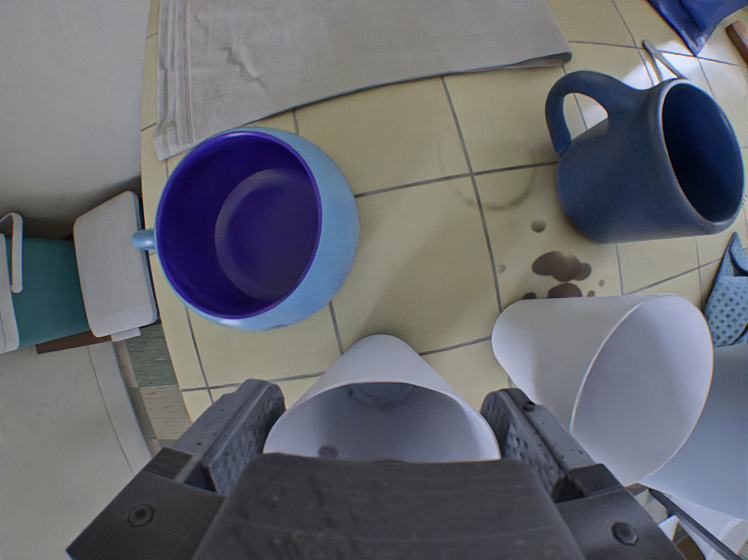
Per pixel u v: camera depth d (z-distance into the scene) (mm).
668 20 160
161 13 172
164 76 173
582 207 147
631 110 96
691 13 153
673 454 69
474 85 171
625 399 104
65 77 243
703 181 106
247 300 166
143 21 229
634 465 76
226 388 181
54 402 747
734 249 159
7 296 402
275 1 168
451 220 174
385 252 176
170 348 182
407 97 173
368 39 167
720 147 91
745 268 156
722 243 167
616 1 163
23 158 332
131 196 569
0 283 389
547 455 54
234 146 136
